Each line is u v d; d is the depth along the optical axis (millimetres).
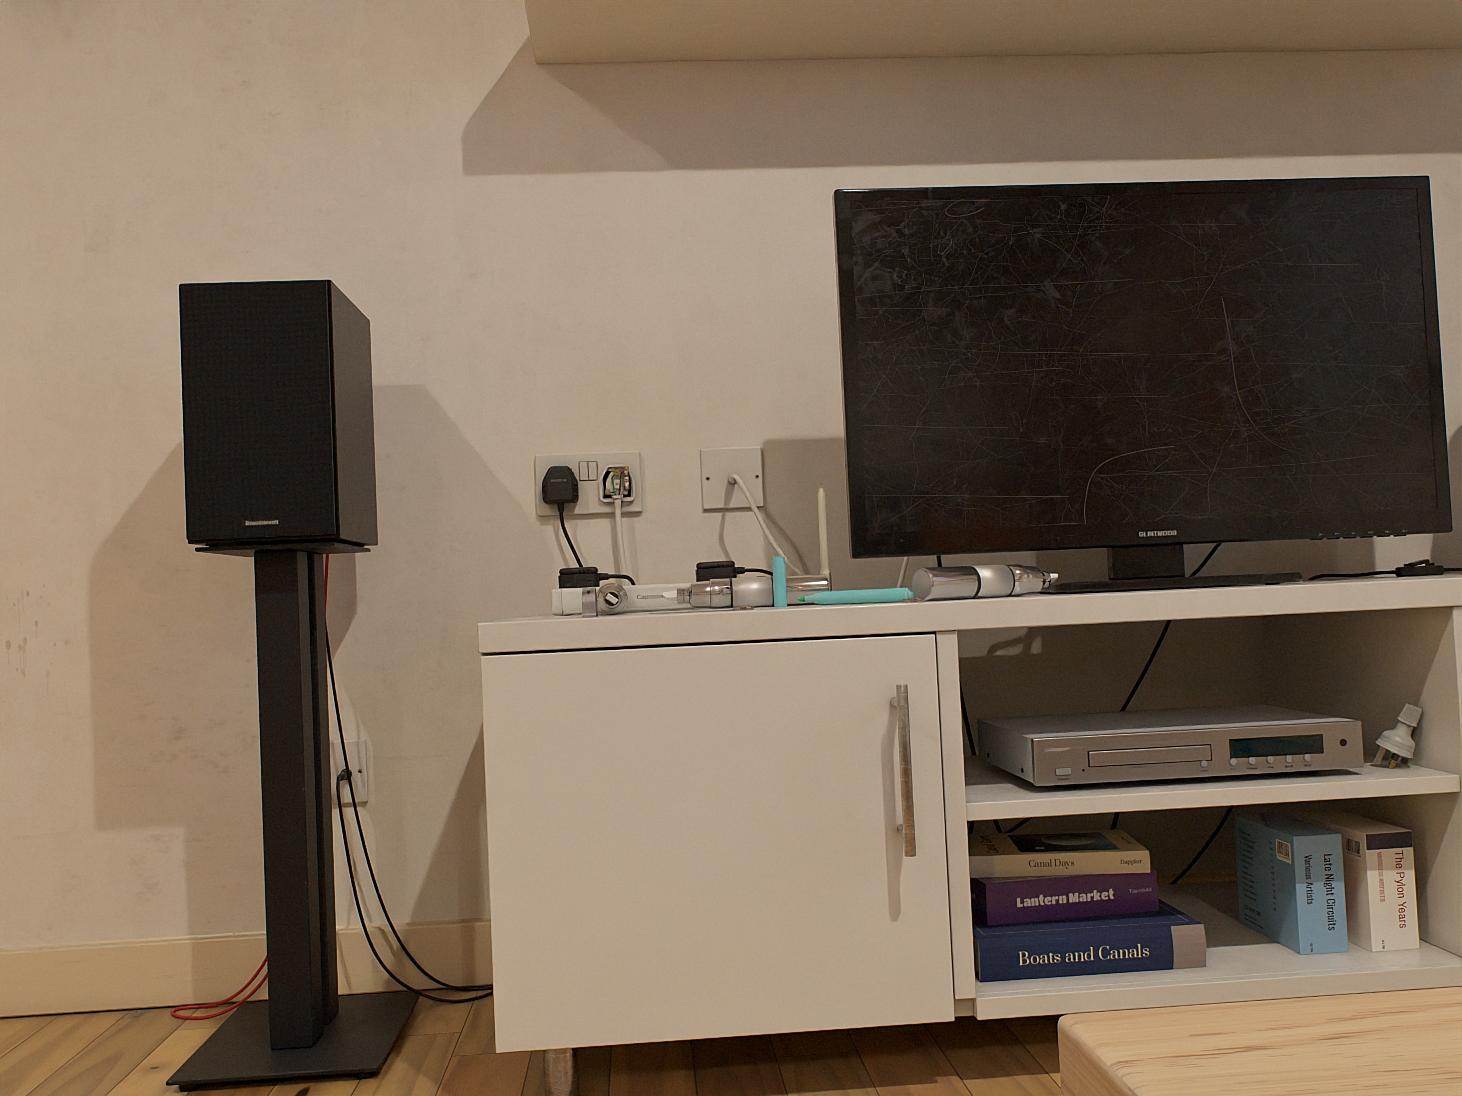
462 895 1752
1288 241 1548
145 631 1737
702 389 1801
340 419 1490
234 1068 1424
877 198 1514
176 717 1735
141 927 1721
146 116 1763
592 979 1268
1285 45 1854
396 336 1775
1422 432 1550
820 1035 1490
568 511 1773
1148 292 1534
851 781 1293
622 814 1276
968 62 1846
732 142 1818
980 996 1303
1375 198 1558
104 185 1756
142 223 1757
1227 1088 243
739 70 1822
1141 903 1427
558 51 1763
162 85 1766
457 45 1796
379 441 1768
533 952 1265
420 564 1765
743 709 1288
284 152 1774
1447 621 1357
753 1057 1429
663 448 1794
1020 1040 1444
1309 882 1397
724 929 1279
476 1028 1570
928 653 1303
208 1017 1650
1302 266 1548
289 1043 1478
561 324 1791
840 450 1811
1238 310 1540
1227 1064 255
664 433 1795
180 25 1771
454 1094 1361
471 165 1791
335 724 1749
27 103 1753
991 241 1523
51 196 1750
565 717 1276
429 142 1788
